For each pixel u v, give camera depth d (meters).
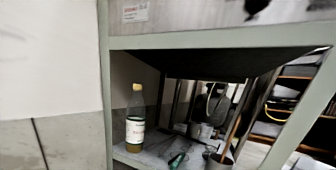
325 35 0.171
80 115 0.343
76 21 0.279
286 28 0.184
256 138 1.659
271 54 0.296
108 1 0.288
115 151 0.465
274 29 0.190
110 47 0.325
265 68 0.409
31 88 0.240
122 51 0.430
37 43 0.231
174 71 0.670
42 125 0.268
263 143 1.642
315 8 0.167
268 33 0.194
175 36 0.251
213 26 0.220
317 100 0.194
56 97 0.284
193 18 0.229
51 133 0.288
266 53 0.294
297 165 0.573
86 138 0.383
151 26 0.265
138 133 0.431
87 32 0.307
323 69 0.182
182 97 1.586
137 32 0.282
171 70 0.654
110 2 0.286
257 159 1.155
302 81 1.401
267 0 0.178
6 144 0.225
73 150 0.353
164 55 0.413
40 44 0.235
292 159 1.264
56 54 0.262
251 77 0.569
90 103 0.370
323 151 1.394
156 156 0.468
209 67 0.490
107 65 0.347
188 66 0.519
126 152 0.468
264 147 1.522
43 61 0.246
